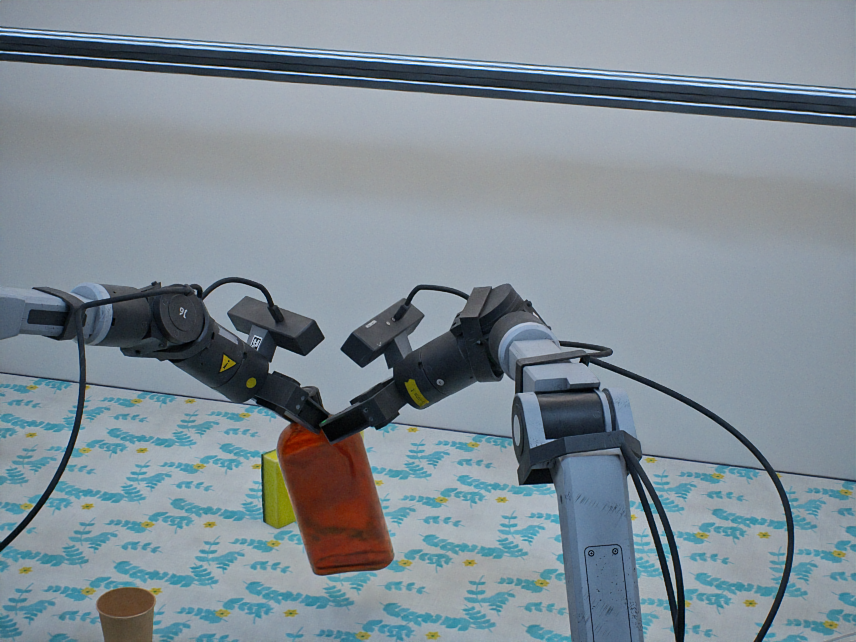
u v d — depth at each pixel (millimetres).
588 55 2060
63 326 1535
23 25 2248
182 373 2376
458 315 1697
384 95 2149
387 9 2107
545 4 2052
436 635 1826
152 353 1653
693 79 1070
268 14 2151
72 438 1446
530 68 1095
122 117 2258
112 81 2242
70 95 2266
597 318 2181
